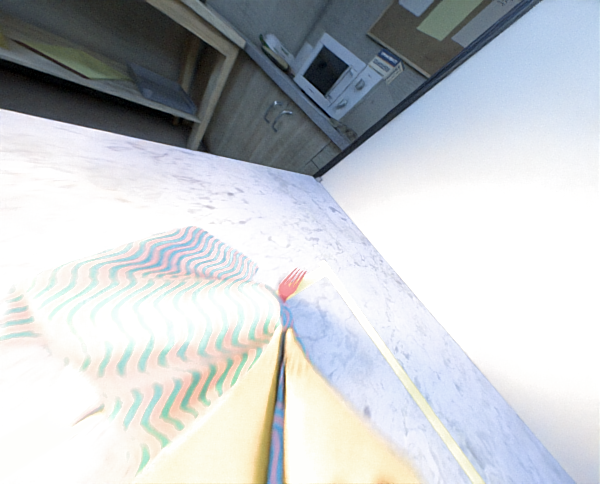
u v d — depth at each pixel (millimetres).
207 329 104
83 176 187
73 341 91
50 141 189
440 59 891
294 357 73
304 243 345
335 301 294
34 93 899
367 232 558
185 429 89
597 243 309
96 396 105
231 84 1036
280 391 160
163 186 237
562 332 352
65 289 105
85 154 203
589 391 345
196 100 1300
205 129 1305
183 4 674
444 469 220
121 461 103
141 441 100
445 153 410
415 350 339
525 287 372
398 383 263
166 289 119
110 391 96
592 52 281
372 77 709
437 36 881
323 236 406
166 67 1138
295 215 391
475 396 361
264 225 309
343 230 492
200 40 1028
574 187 313
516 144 344
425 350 359
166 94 1106
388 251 529
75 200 169
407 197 473
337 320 270
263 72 877
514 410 419
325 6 1172
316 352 217
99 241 161
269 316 113
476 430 299
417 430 232
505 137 351
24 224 140
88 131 223
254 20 1098
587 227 313
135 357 94
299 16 1167
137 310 103
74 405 100
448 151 406
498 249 386
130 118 1186
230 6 1004
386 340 308
